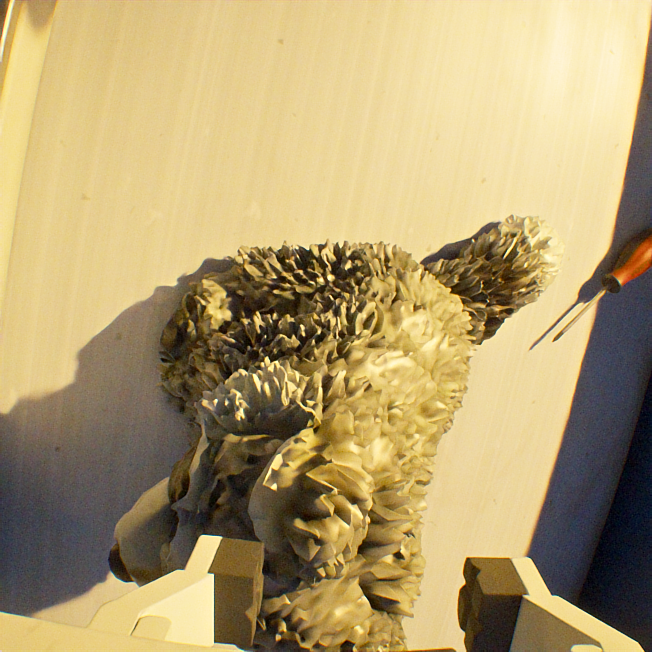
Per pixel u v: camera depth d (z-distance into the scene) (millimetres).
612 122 415
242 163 317
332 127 332
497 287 339
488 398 419
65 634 77
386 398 220
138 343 315
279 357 231
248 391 194
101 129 285
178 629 103
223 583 111
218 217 318
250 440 177
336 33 321
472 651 111
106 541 331
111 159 290
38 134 274
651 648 445
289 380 196
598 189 422
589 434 473
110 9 273
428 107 353
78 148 283
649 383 498
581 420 465
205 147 307
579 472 479
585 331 445
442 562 438
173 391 305
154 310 315
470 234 384
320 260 294
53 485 312
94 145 285
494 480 440
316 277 288
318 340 234
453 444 415
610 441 487
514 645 109
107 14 273
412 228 366
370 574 174
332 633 163
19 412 298
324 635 163
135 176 297
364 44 328
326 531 137
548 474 463
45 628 77
